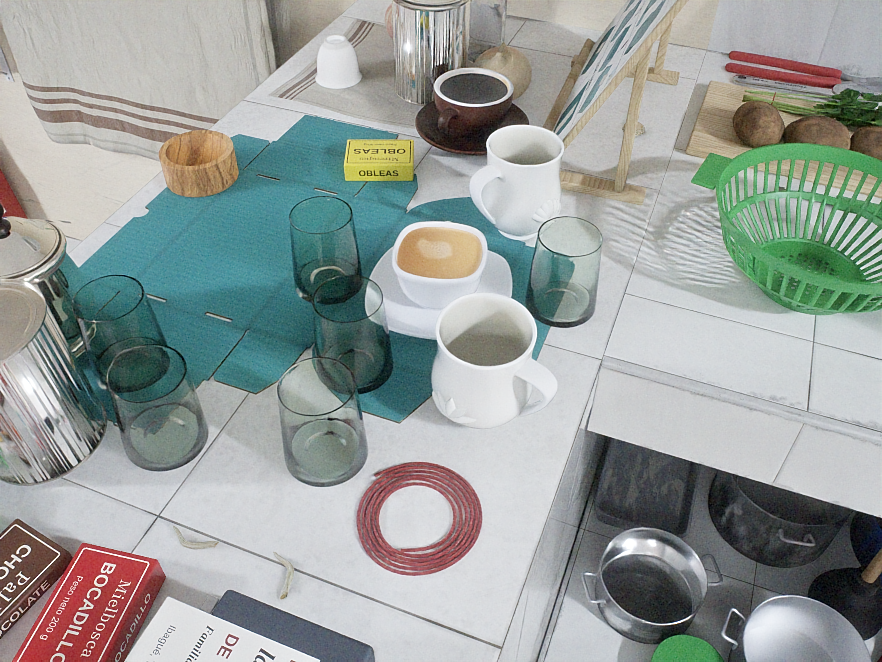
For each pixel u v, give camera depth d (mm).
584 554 1540
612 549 1490
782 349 797
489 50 1122
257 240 910
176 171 944
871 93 1075
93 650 548
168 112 1647
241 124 1095
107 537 643
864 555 1501
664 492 1638
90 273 869
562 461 699
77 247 905
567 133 902
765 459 791
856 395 754
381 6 1374
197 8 1445
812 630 1405
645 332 813
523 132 885
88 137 1799
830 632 1373
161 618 516
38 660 543
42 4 1580
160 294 845
